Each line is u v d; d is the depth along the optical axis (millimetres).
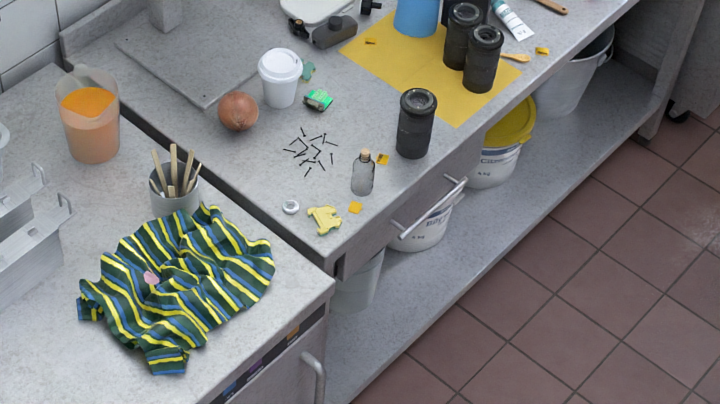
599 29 2461
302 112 2265
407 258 2889
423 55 2375
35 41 2309
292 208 2109
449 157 2219
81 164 2168
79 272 2009
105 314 1908
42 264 1970
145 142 2207
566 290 3080
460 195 2778
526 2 2487
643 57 3360
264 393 2084
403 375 2903
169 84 2299
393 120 2256
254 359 1930
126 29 2409
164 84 2308
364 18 2444
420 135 2141
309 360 2103
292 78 2202
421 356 2940
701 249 3176
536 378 2904
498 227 2958
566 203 3273
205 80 2300
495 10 2440
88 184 2137
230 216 2095
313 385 2247
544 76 2367
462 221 2968
